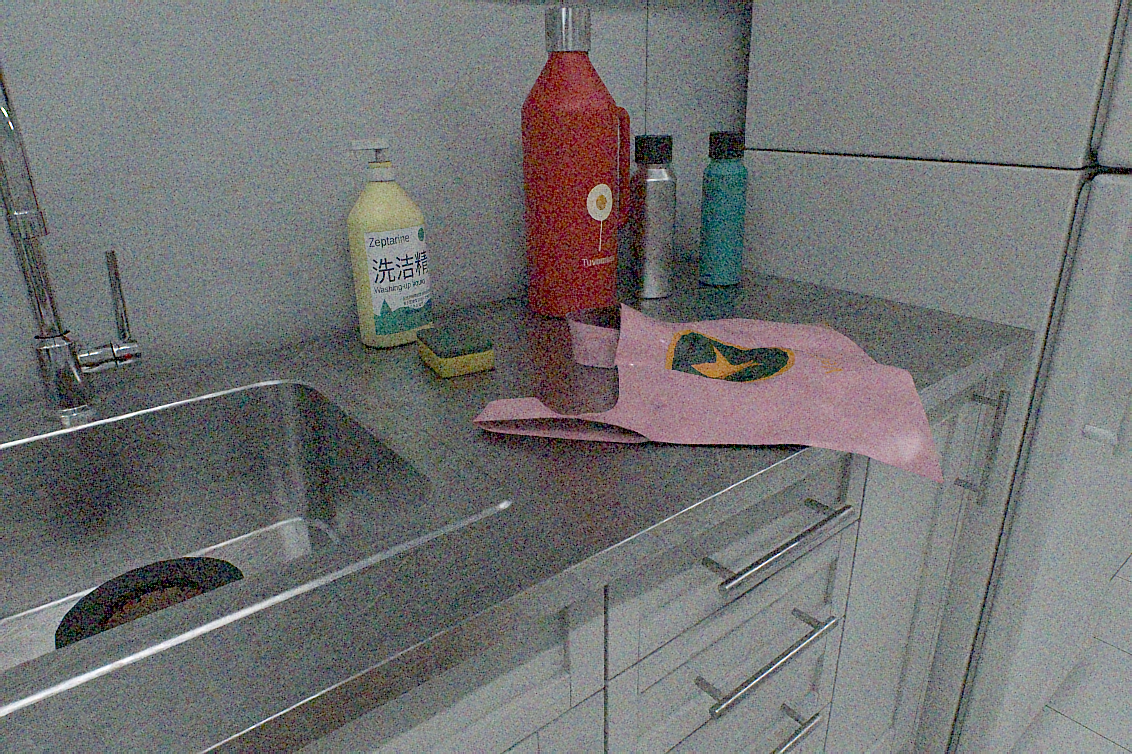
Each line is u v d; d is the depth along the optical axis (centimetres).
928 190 104.8
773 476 61.0
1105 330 93.4
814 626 77.0
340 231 92.9
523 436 66.5
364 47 88.4
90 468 70.7
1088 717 142.3
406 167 96.2
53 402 70.5
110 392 77.5
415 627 42.7
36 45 68.8
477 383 78.9
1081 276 92.1
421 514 53.9
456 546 50.4
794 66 116.6
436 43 94.0
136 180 77.2
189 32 76.5
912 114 103.9
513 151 105.9
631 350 77.5
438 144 98.1
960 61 97.2
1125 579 182.4
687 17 119.8
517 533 51.8
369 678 39.8
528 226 99.5
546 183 94.5
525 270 113.1
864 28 106.2
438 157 98.7
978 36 94.7
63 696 37.9
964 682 120.5
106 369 72.7
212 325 86.2
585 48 92.1
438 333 85.3
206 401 76.3
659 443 64.7
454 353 79.7
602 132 92.9
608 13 109.7
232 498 80.1
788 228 125.0
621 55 113.4
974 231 101.1
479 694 52.6
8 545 67.7
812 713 90.9
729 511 58.2
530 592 46.1
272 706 37.2
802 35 114.2
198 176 80.9
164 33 75.1
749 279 120.8
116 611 53.0
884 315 100.4
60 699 37.7
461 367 80.7
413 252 89.0
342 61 87.3
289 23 82.4
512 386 78.0
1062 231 92.6
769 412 66.3
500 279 110.6
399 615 43.7
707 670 72.6
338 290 94.9
